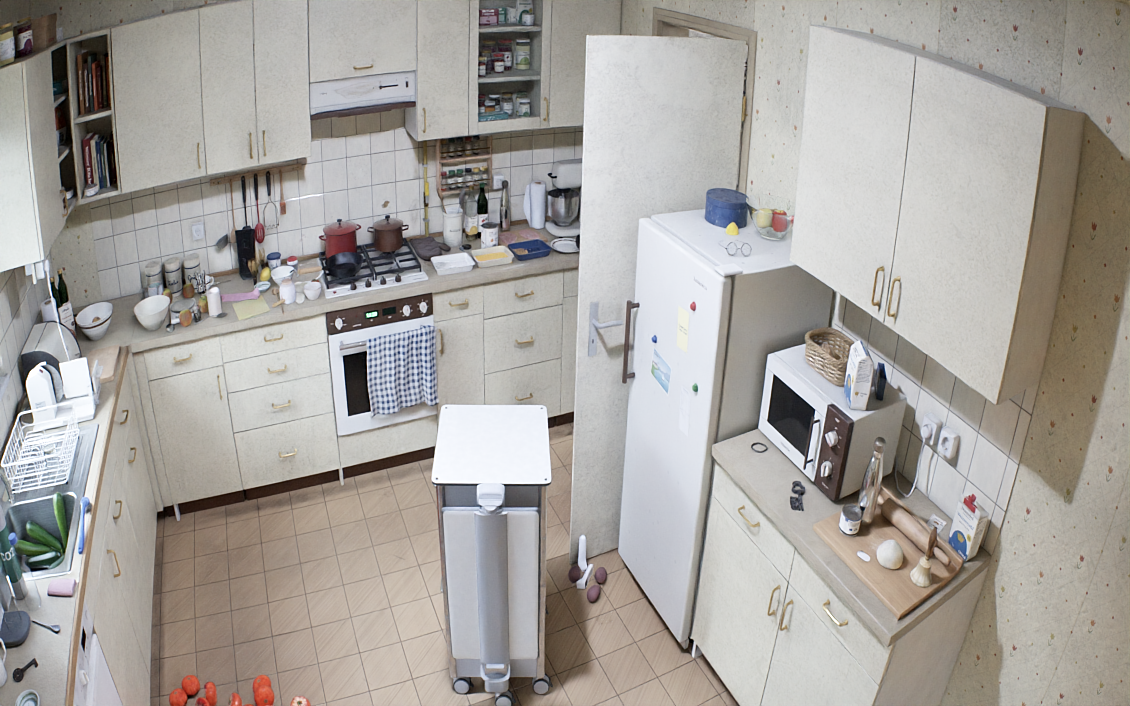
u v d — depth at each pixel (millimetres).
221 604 3093
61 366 2494
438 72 3727
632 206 3059
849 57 2157
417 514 3800
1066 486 1826
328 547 3524
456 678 2835
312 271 3576
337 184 3978
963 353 1878
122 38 2867
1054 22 1671
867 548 2179
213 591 3153
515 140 4399
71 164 3151
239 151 3358
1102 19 1500
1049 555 1895
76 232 3289
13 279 2580
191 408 3377
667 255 2807
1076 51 1615
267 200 3809
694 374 2727
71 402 2397
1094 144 1613
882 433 2406
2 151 2164
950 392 2280
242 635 2961
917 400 2435
